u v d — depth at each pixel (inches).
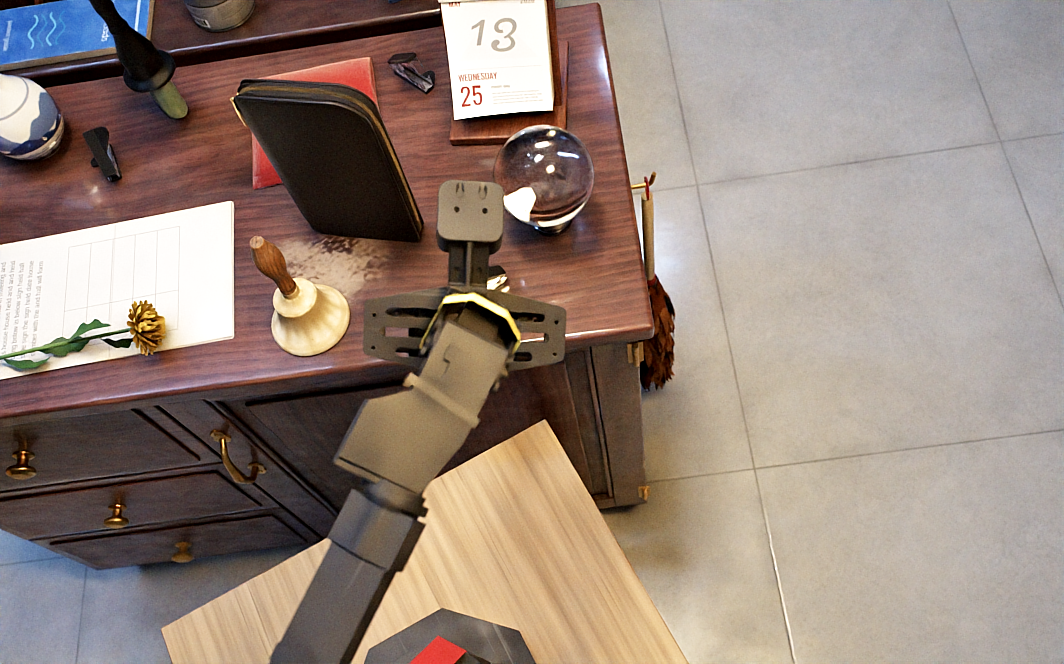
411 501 23.84
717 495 67.50
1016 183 75.39
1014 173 75.78
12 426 42.96
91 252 43.21
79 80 50.04
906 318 71.58
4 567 71.00
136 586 69.28
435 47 46.21
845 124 79.43
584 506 42.28
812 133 79.41
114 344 40.03
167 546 61.30
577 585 40.86
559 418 49.15
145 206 44.05
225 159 44.71
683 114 81.63
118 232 43.52
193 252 42.61
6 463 46.67
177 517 56.39
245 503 55.35
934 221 74.75
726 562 65.48
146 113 46.43
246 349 40.30
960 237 73.93
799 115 80.31
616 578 40.81
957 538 64.51
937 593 63.17
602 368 43.92
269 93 34.12
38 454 46.06
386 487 23.76
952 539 64.51
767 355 71.53
